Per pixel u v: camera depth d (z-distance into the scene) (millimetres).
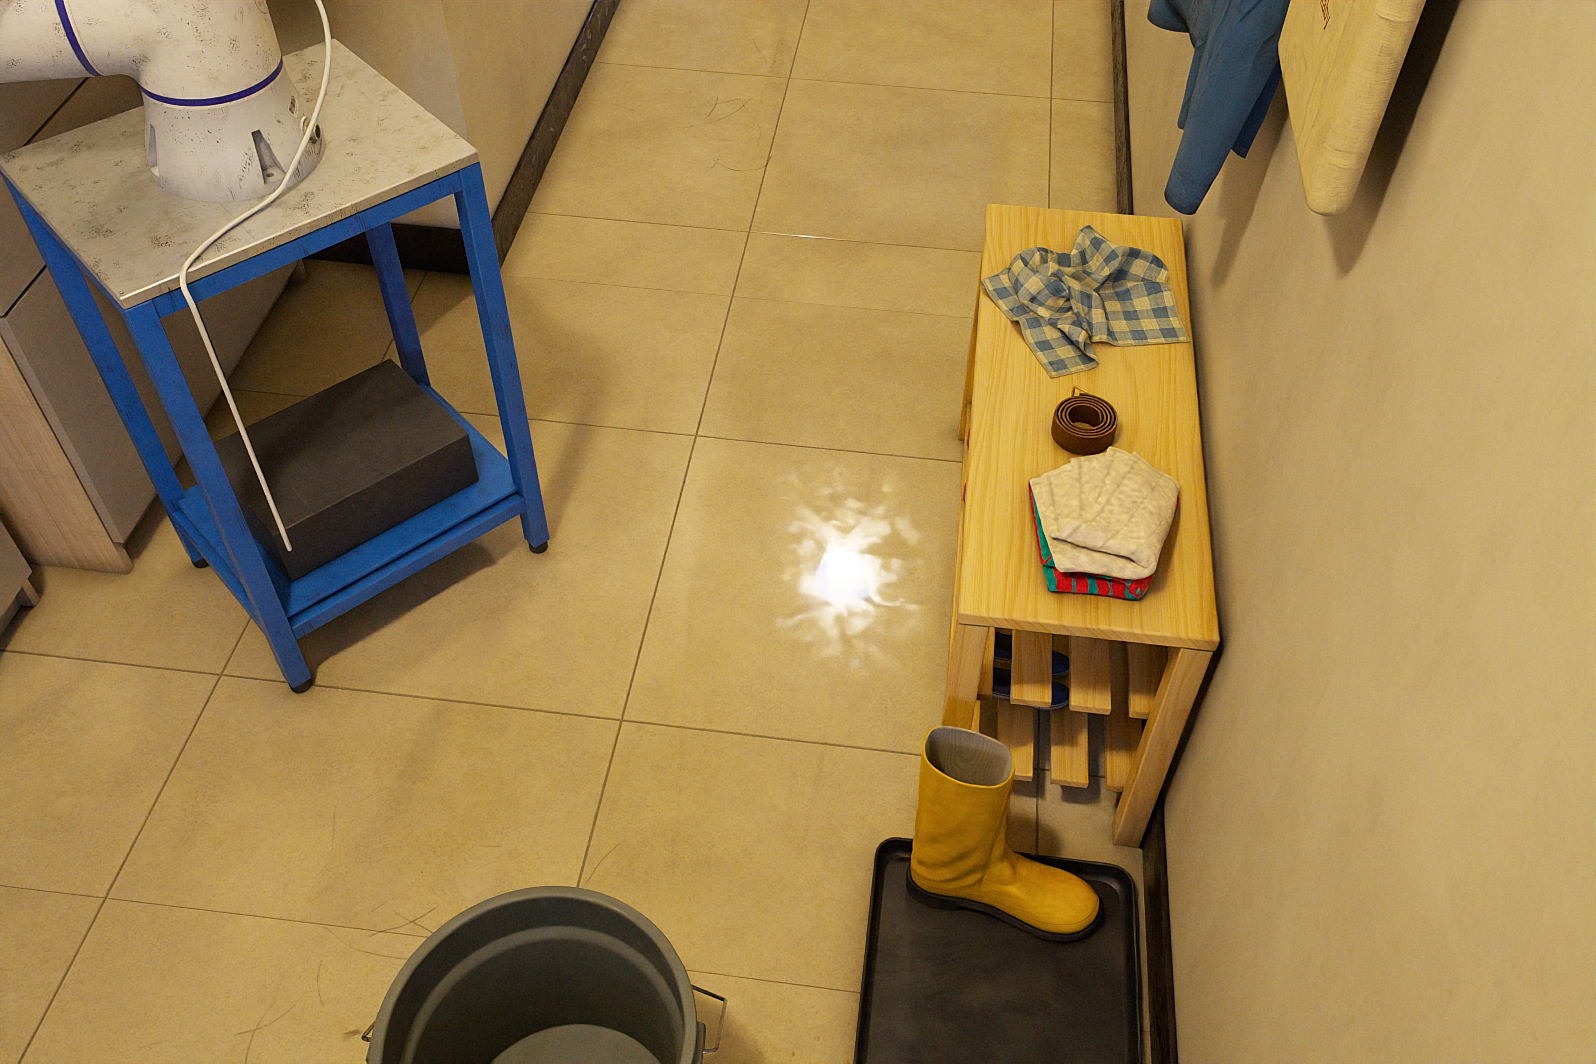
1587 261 795
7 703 2020
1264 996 1275
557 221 2825
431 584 2178
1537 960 768
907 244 2787
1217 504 1678
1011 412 1783
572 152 2993
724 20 3384
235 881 1834
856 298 2670
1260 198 1626
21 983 1741
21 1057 1681
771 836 1886
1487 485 897
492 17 2553
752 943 1782
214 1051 1685
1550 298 837
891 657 2092
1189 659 1572
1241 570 1524
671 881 1839
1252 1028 1304
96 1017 1712
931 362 2547
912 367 2537
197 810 1905
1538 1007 762
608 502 2301
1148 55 2730
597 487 2323
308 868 1848
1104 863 1836
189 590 2165
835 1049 1692
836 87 3184
